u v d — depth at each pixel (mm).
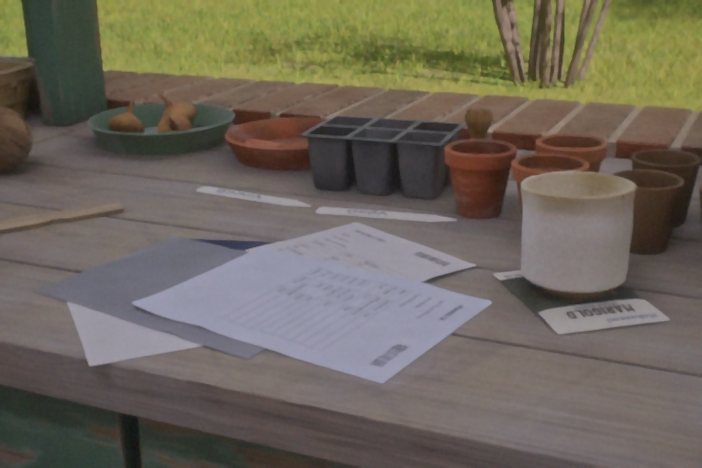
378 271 774
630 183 705
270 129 1172
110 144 1144
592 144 927
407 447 558
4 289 755
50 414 685
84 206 953
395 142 940
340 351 642
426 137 975
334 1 14731
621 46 9194
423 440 552
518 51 7430
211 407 609
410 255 808
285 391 593
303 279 751
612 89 7100
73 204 960
